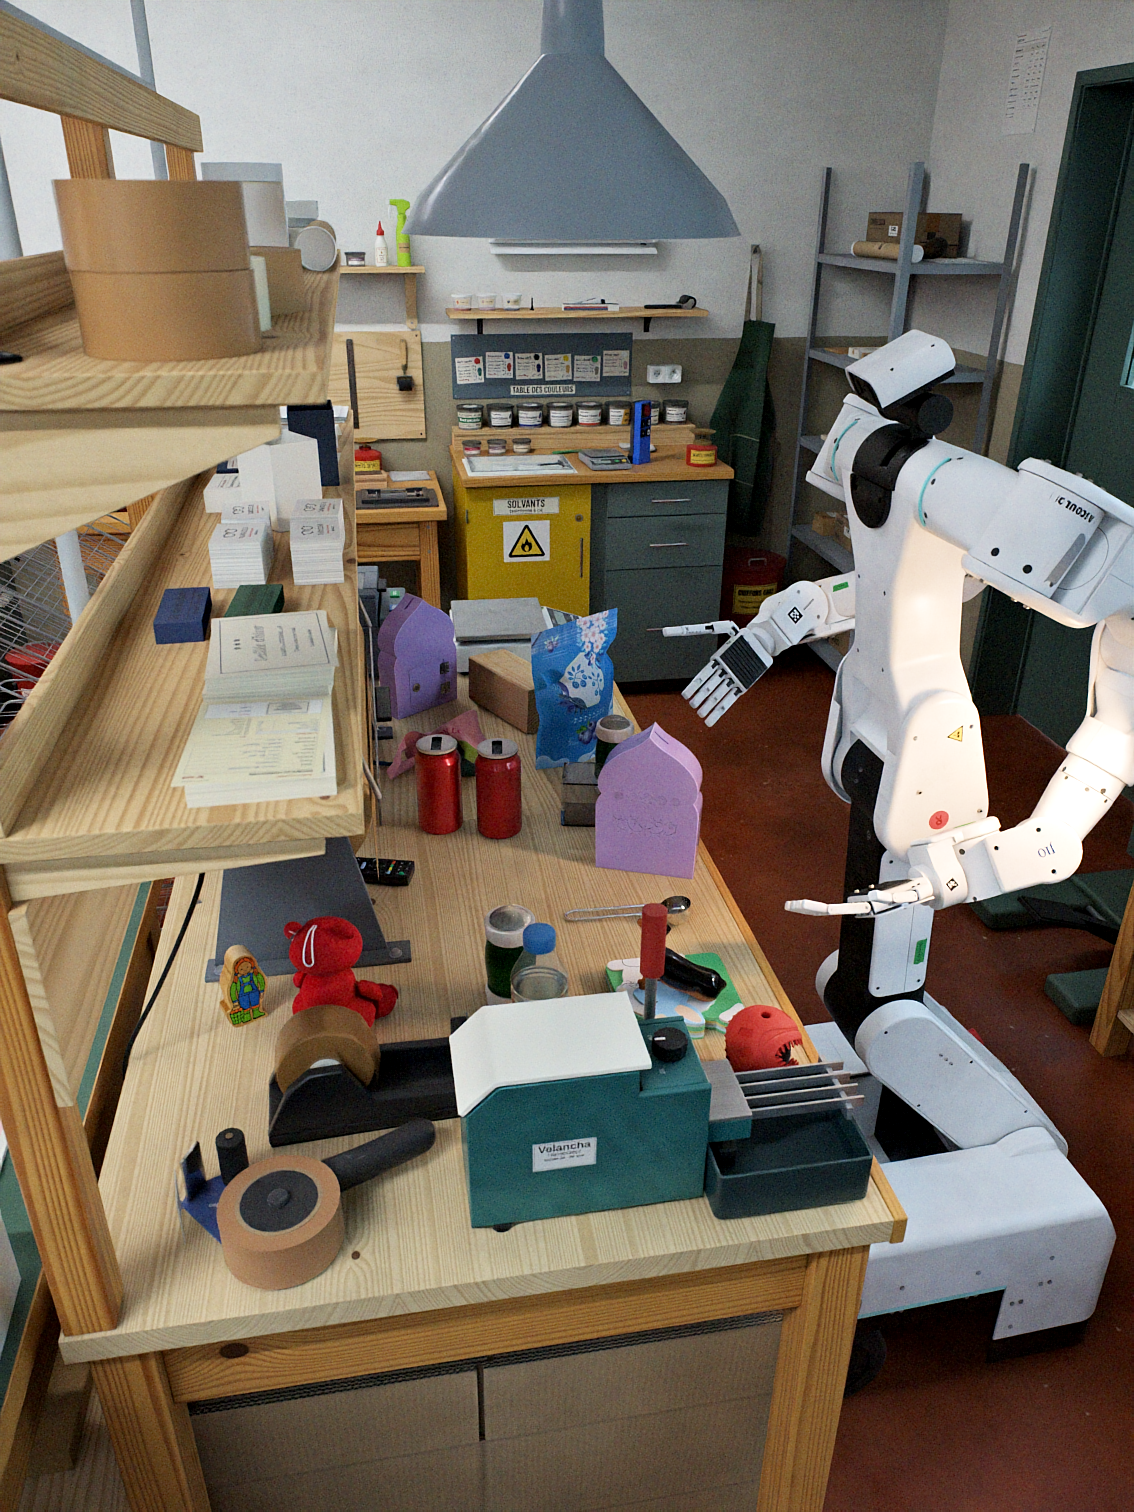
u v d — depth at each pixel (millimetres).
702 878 1638
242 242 703
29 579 4435
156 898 1634
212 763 826
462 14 3854
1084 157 3479
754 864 3361
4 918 784
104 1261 959
